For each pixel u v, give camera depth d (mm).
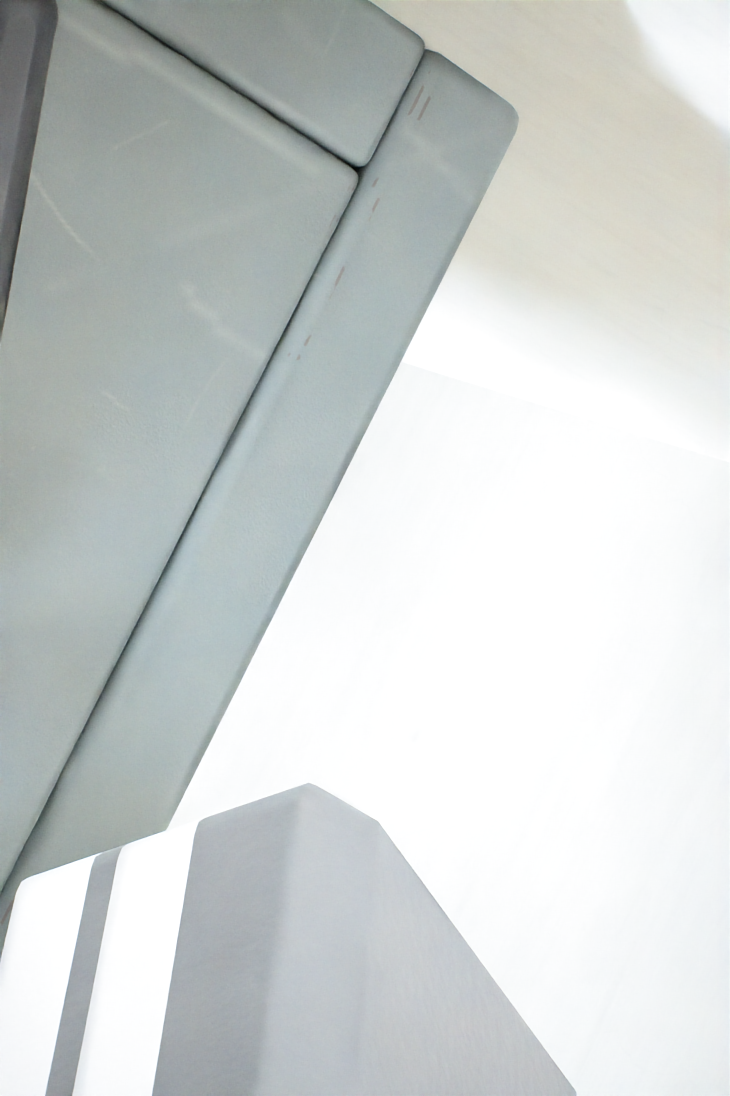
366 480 1385
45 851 593
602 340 1078
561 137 800
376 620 1337
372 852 100
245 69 579
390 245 607
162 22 567
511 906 1199
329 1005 94
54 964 100
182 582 597
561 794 1204
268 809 101
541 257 980
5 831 587
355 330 606
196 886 100
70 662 586
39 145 558
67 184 563
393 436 1383
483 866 1220
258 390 599
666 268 900
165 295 580
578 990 1153
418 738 1283
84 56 559
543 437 1304
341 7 588
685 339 997
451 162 610
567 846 1189
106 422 579
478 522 1313
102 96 563
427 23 750
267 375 599
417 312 614
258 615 609
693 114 711
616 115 748
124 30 563
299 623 1378
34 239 562
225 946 96
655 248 879
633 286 952
